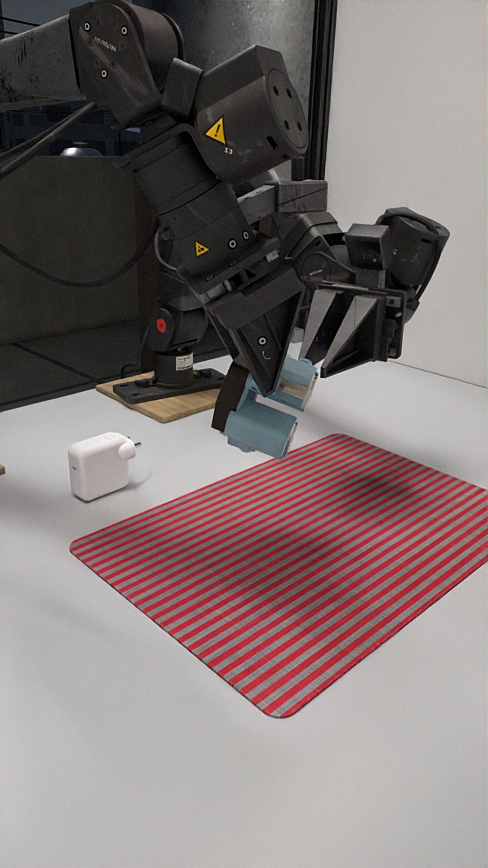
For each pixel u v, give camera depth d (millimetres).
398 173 1171
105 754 447
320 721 477
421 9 1065
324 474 830
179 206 504
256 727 470
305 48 2392
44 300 4032
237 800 418
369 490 794
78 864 378
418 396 1108
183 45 494
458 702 496
